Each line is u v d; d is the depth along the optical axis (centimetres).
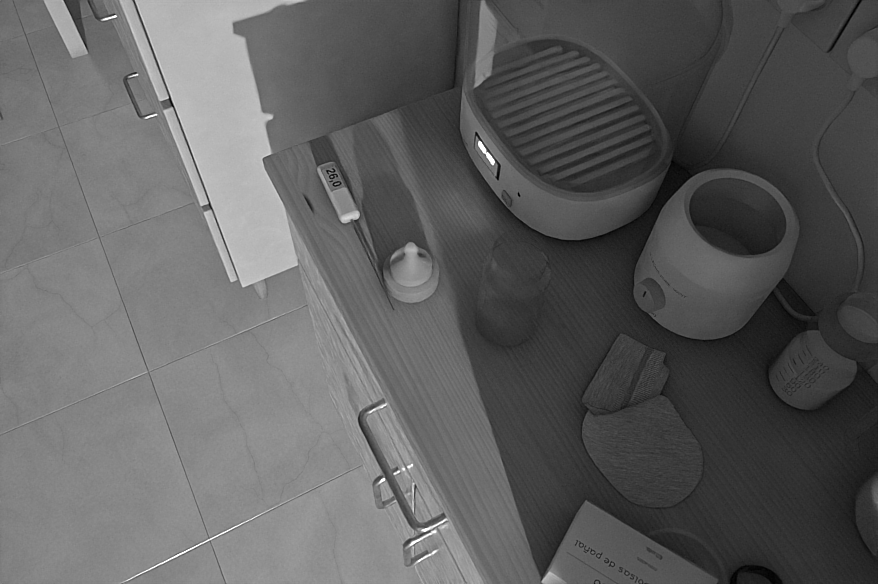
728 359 76.4
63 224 182.5
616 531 62.7
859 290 73.3
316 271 90.6
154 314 170.4
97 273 175.6
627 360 75.5
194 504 148.6
